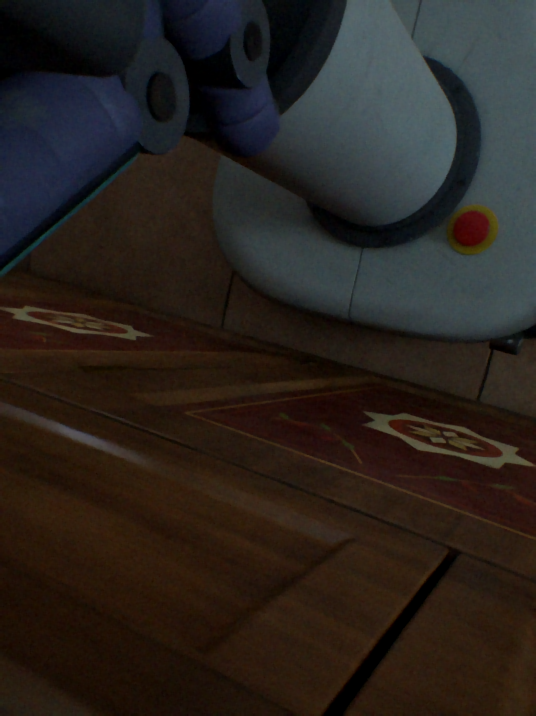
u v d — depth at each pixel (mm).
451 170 672
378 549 261
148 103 75
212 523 260
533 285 664
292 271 763
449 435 594
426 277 702
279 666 168
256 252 781
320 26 378
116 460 306
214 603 201
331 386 715
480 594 244
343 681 170
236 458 335
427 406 744
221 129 114
